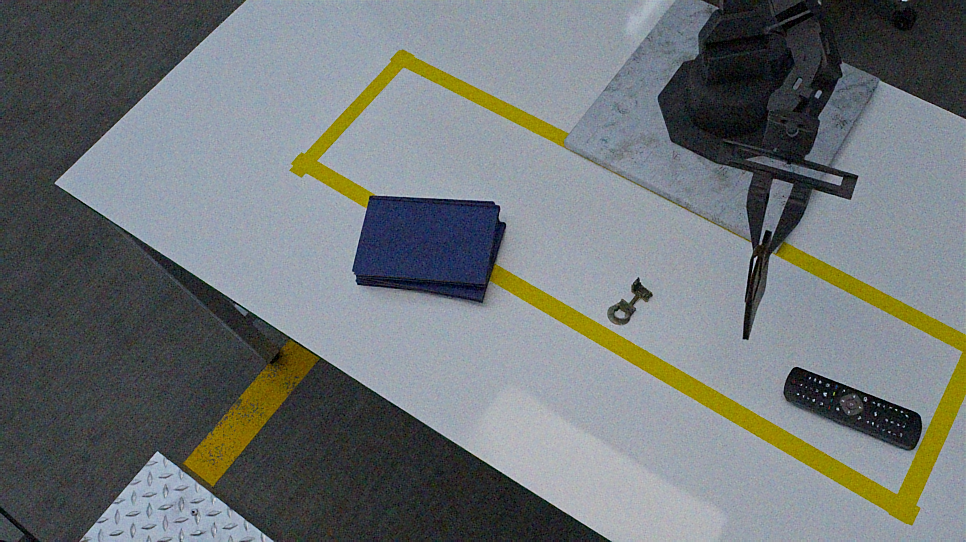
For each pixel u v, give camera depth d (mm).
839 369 1114
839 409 1067
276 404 1920
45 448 1880
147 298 2045
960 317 1144
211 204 1242
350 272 1188
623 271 1182
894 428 1055
